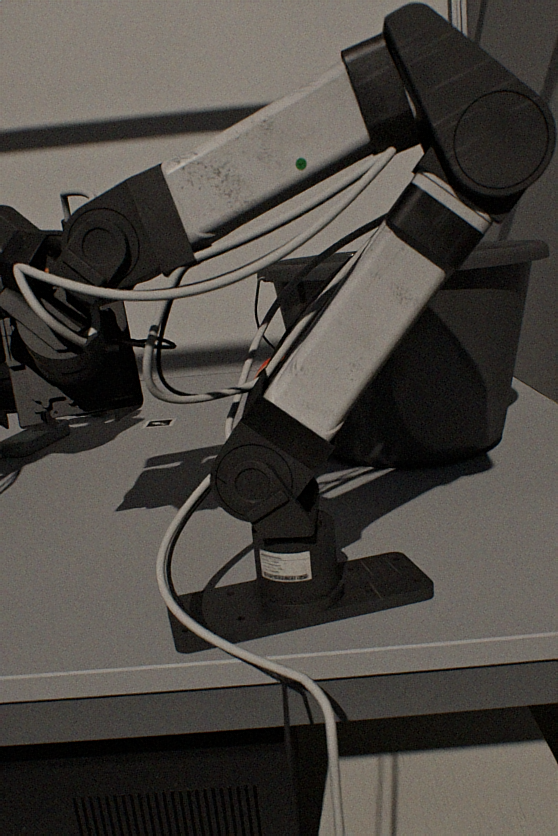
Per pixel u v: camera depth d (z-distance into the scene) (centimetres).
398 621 51.4
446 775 114.8
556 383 104.8
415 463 82.0
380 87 41.6
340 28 135.4
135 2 134.1
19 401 59.7
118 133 140.2
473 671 49.9
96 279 45.3
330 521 52.9
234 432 48.4
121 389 59.4
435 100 40.5
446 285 72.9
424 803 109.6
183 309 149.3
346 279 47.0
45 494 85.8
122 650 50.9
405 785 113.6
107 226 44.8
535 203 106.6
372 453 82.1
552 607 51.2
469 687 50.3
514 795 109.4
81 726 51.0
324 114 43.2
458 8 132.5
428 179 42.8
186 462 93.3
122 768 84.0
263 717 50.9
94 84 137.8
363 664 48.6
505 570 57.3
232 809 85.5
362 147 43.6
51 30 135.2
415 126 42.5
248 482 48.6
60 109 139.0
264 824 86.2
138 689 49.1
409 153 141.4
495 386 80.9
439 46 39.7
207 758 83.6
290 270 76.6
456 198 42.9
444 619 51.1
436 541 63.6
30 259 46.0
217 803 85.3
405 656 48.5
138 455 98.4
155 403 129.8
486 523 66.4
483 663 48.6
